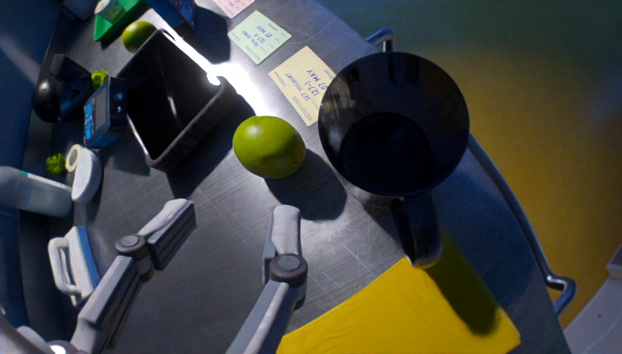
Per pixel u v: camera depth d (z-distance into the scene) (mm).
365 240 187
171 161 296
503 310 90
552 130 576
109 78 343
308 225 216
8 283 286
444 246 149
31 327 228
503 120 752
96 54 603
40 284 305
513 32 825
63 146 491
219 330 201
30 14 771
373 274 171
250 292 209
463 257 137
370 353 134
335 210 211
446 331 112
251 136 213
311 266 198
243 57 344
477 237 138
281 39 325
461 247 143
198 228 265
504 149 711
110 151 396
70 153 427
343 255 190
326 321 166
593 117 402
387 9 1269
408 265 159
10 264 317
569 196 416
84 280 275
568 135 504
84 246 316
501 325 82
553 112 592
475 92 869
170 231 93
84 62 625
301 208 226
